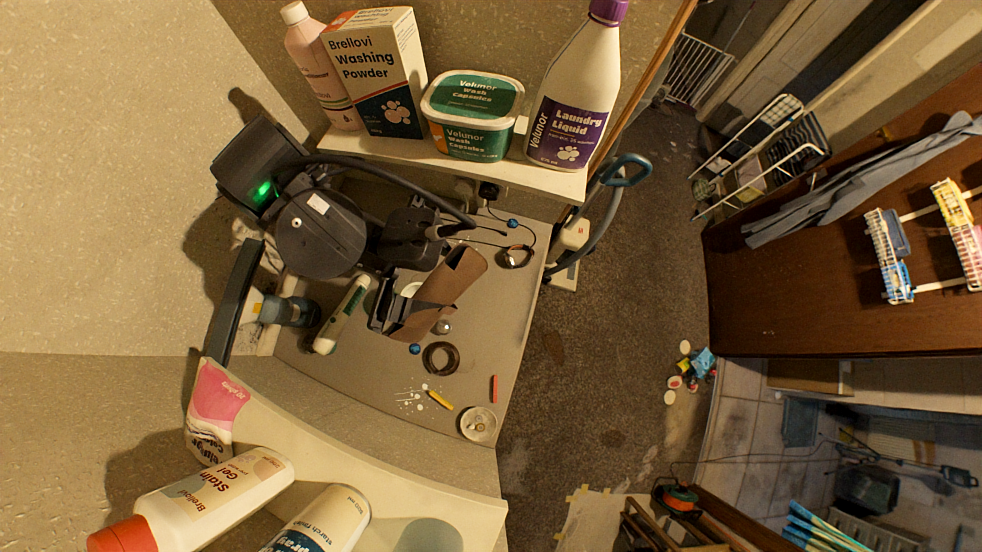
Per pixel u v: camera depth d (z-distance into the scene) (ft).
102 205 0.586
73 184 0.436
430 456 1.463
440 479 1.218
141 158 0.721
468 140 1.035
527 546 3.600
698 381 4.421
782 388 3.715
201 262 1.250
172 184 0.936
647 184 5.861
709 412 4.185
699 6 5.928
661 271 5.188
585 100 0.750
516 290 2.199
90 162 0.486
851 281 1.738
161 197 0.890
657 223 5.535
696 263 5.214
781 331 2.854
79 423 0.312
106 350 0.657
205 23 0.731
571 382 4.615
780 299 2.974
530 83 1.066
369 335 2.114
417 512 0.585
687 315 4.869
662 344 4.723
